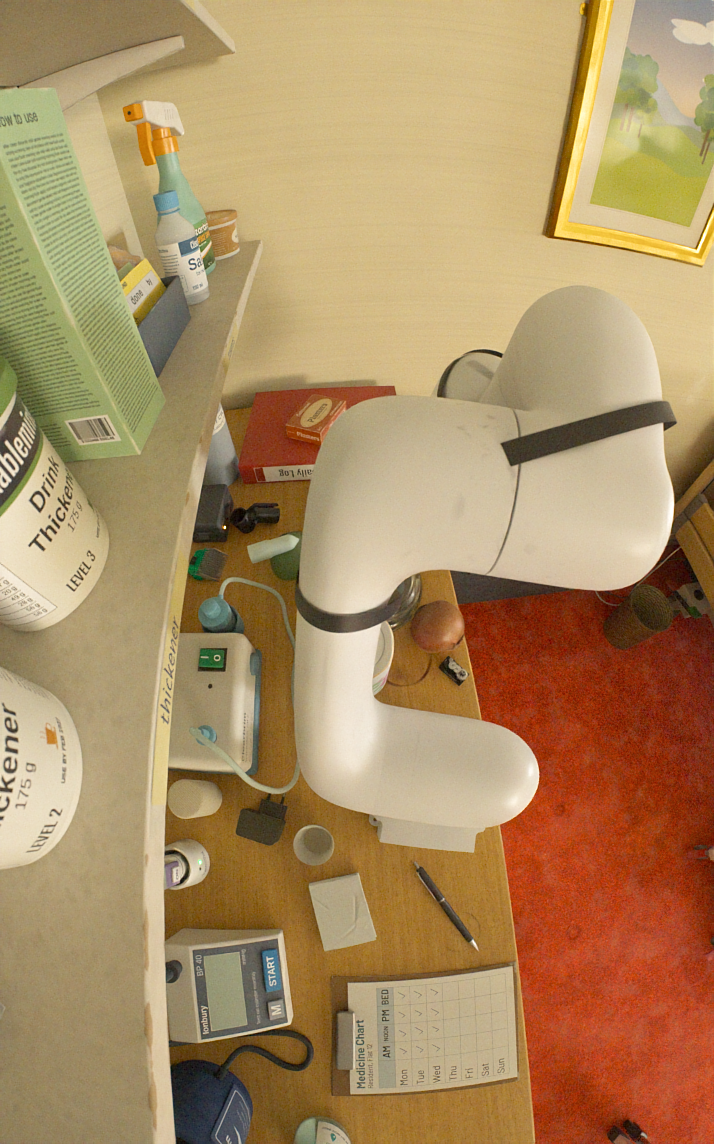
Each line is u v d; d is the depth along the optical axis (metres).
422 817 0.223
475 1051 0.255
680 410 0.944
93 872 0.117
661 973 0.701
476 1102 0.218
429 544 0.159
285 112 0.415
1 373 0.119
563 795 1.095
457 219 0.572
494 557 0.157
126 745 0.148
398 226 0.585
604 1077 0.542
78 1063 0.071
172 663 0.182
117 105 0.363
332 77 0.376
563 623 1.445
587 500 0.137
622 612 1.275
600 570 0.148
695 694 1.222
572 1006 0.700
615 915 0.844
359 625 0.181
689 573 1.333
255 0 0.276
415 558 0.167
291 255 0.620
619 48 0.294
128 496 0.228
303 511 0.701
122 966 0.097
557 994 0.731
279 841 0.418
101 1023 0.082
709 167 0.412
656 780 1.071
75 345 0.176
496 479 0.142
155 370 0.296
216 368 0.304
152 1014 0.089
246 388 0.861
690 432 1.018
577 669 1.337
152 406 0.261
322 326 0.750
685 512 1.183
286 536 0.590
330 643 0.182
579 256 0.613
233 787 0.456
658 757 1.115
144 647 0.174
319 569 0.171
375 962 0.331
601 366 0.142
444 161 0.487
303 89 0.388
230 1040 0.273
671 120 0.365
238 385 0.852
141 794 0.137
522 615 1.476
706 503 1.089
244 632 0.578
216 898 0.375
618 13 0.252
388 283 0.679
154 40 0.207
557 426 0.139
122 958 0.099
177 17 0.168
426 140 0.459
